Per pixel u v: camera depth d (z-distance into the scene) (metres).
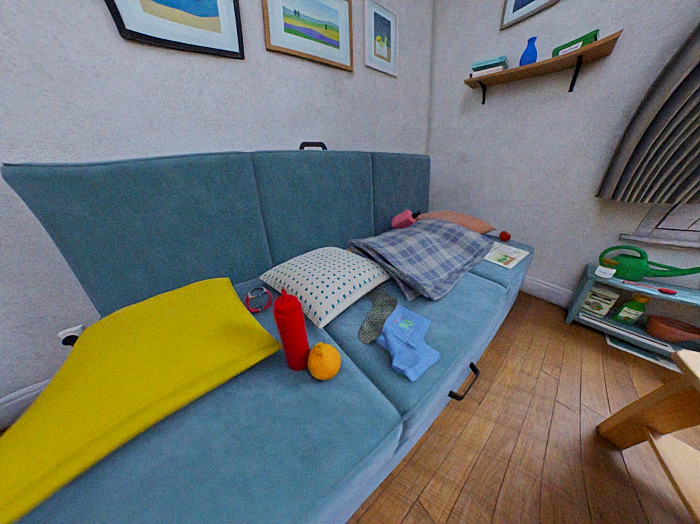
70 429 0.213
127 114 0.565
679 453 0.416
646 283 0.749
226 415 0.315
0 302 0.518
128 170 0.490
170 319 0.381
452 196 1.576
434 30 1.258
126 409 0.240
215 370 0.327
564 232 1.028
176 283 0.638
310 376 0.395
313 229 0.929
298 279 0.582
